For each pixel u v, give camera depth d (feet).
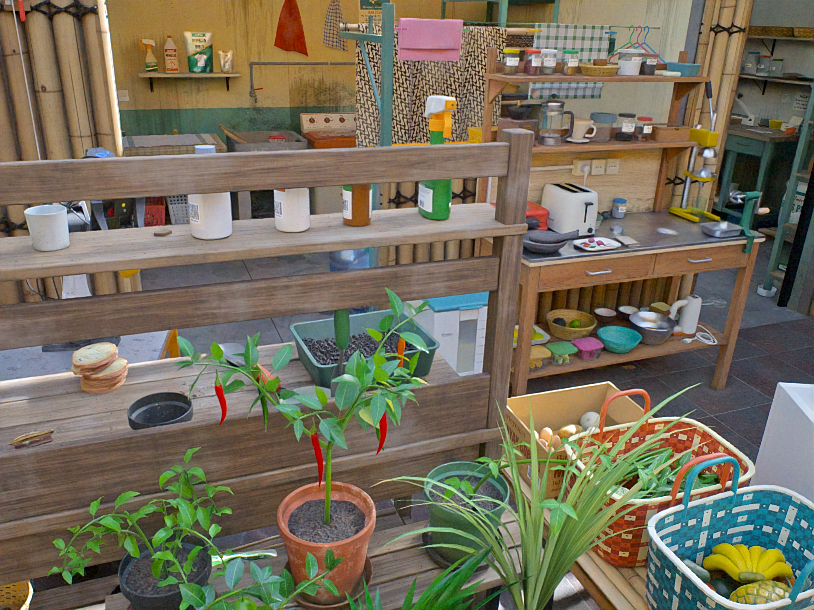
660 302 11.652
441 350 8.946
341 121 17.708
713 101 10.939
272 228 3.996
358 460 4.461
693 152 10.701
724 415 10.364
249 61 16.766
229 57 16.319
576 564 5.939
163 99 16.392
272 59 16.941
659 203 11.022
